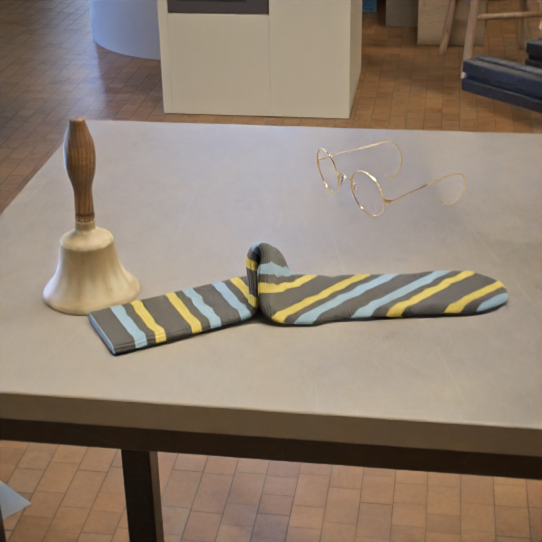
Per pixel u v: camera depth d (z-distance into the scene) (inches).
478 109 144.41
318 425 31.97
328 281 38.16
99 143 51.58
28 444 81.30
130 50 169.48
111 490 76.34
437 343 35.02
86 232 37.15
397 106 146.19
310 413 31.84
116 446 35.40
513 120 140.41
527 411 31.60
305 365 34.05
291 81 141.13
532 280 38.63
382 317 36.56
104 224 43.57
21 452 80.45
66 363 34.46
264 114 143.64
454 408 31.82
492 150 49.67
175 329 35.49
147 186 46.88
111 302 37.28
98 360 34.58
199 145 51.05
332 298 37.11
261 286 36.29
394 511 73.70
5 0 203.47
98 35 175.06
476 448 31.50
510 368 33.63
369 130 52.31
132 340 34.95
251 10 137.91
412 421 31.43
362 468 77.88
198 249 41.40
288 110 142.91
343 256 40.61
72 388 33.20
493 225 42.68
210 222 43.51
